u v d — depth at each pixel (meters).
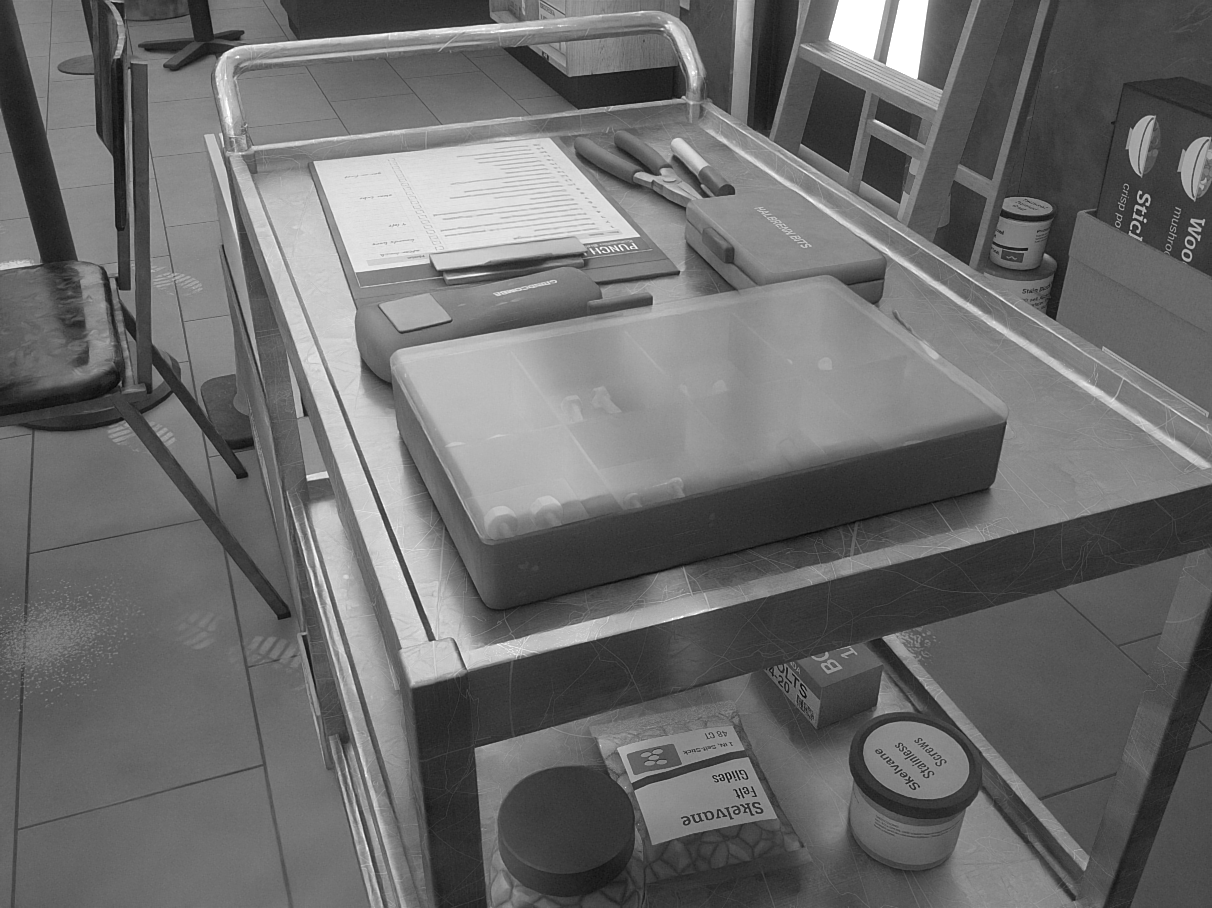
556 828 0.710
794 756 0.932
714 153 1.088
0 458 2.232
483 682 0.492
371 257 0.878
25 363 1.584
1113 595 1.894
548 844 0.700
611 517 0.539
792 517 0.582
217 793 1.552
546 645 0.499
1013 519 0.575
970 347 0.765
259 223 0.896
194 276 2.930
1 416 1.534
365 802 1.335
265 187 1.013
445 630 0.534
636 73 4.115
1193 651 0.671
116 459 2.229
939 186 2.207
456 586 0.560
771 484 0.566
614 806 0.724
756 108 3.853
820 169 3.576
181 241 3.117
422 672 0.482
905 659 0.999
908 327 0.782
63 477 2.178
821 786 0.906
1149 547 0.610
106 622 1.838
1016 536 0.568
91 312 1.716
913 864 0.836
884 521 0.604
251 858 1.466
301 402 1.538
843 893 0.825
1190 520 0.611
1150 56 2.210
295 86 4.348
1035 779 1.573
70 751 1.614
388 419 0.689
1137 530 0.600
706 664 0.535
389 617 0.521
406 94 4.262
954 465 0.607
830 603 0.545
